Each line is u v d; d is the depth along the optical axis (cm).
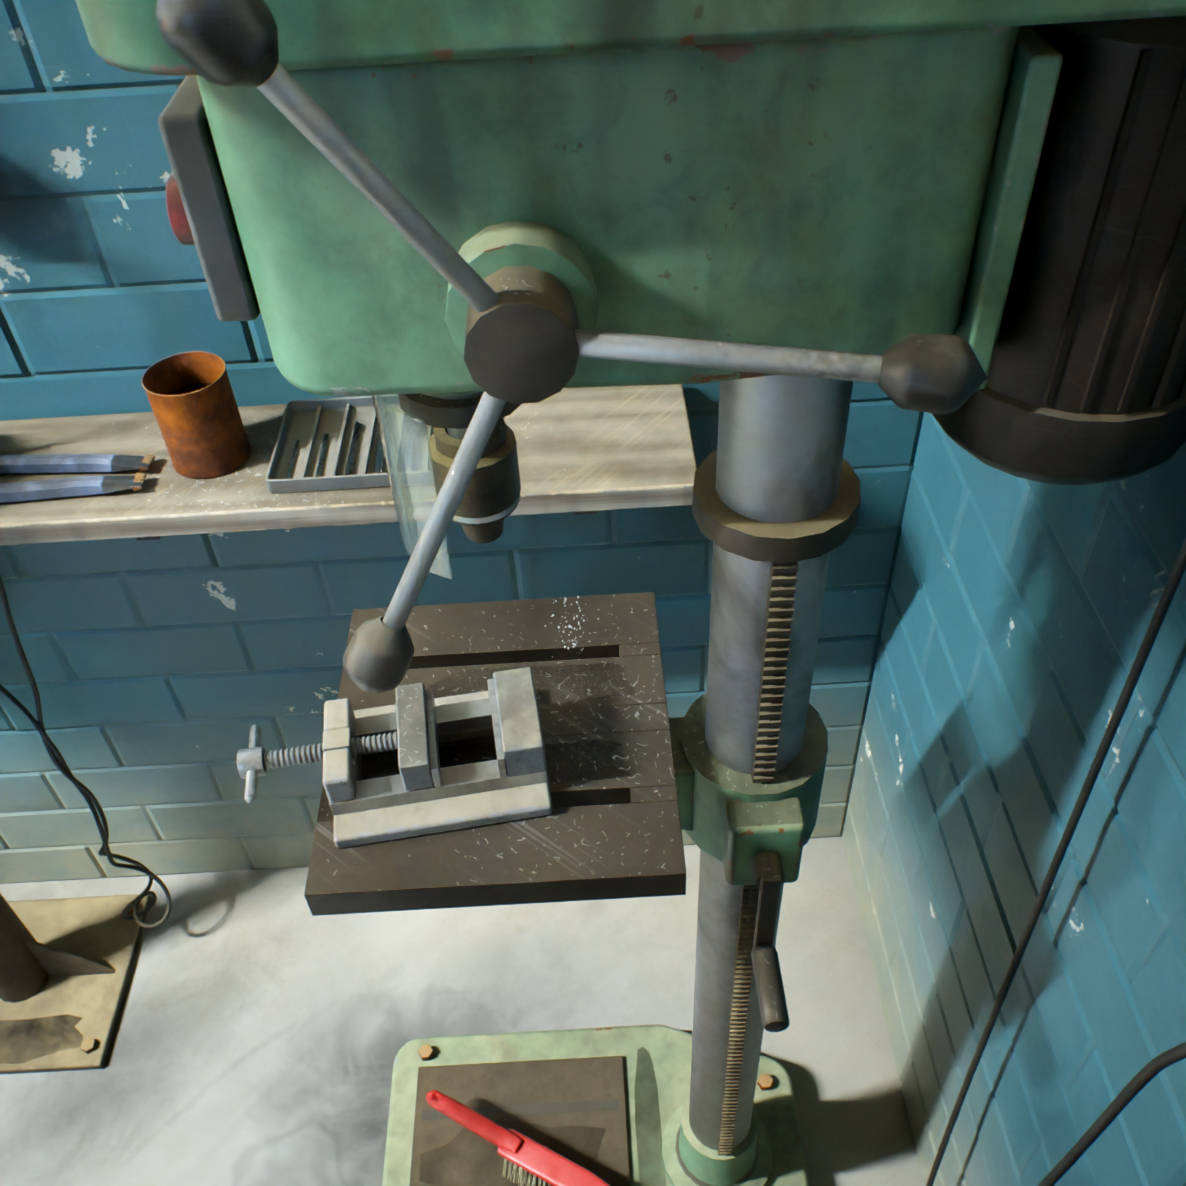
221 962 181.7
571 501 114.4
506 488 69.5
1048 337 58.8
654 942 180.7
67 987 178.2
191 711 164.9
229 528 115.2
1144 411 60.8
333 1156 158.8
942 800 133.5
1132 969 87.5
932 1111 146.1
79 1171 158.9
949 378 45.1
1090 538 90.5
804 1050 166.7
